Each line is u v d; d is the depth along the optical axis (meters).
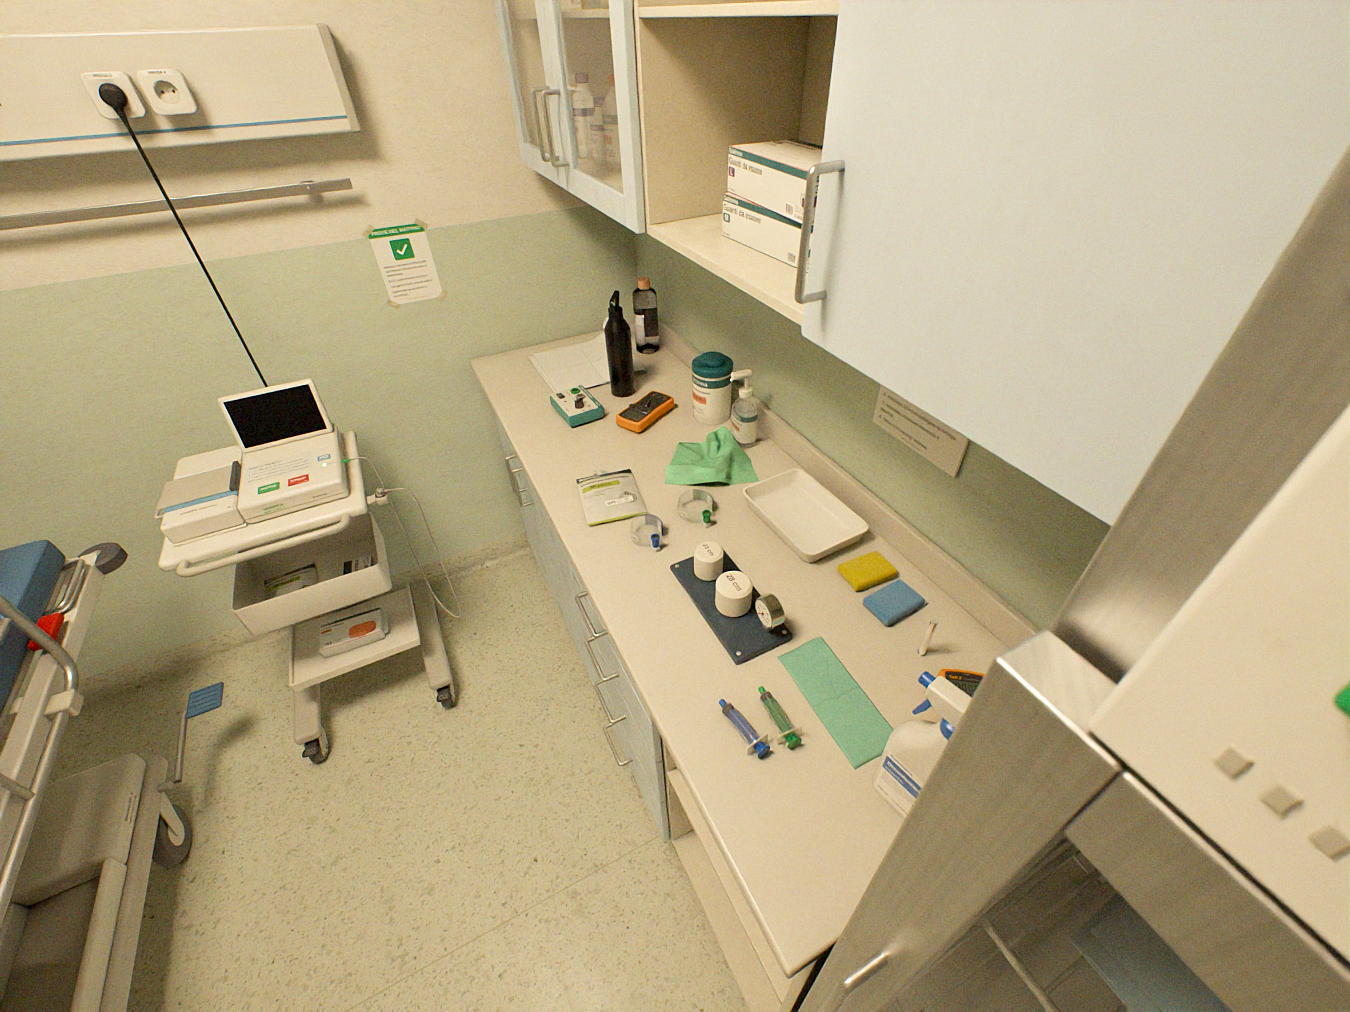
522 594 2.317
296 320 1.637
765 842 0.789
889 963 0.436
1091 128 0.380
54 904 1.301
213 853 1.617
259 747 1.850
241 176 1.414
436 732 1.877
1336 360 0.154
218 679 2.045
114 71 1.146
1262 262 0.327
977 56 0.430
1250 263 0.331
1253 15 0.300
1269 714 0.158
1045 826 0.247
